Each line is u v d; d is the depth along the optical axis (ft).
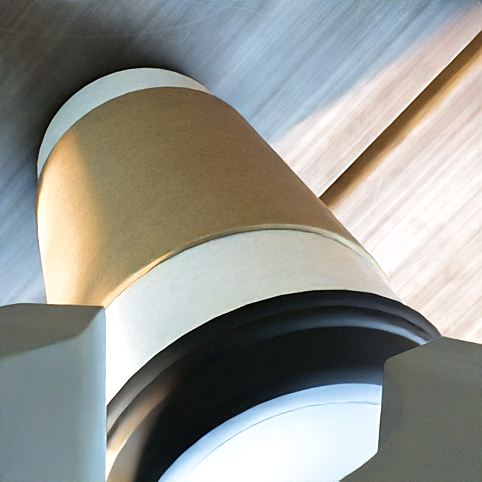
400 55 0.914
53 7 0.799
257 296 0.596
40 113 0.843
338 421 0.596
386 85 0.927
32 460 0.427
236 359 0.574
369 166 0.974
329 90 0.912
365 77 0.916
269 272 0.613
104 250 0.672
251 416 0.567
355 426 0.601
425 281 1.068
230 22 0.850
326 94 0.913
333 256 0.644
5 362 0.401
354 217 0.996
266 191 0.683
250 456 0.594
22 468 0.422
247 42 0.864
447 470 0.318
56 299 0.706
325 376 0.569
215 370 0.574
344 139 0.944
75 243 0.703
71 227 0.717
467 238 1.053
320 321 0.586
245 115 0.901
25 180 0.872
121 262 0.653
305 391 0.567
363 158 0.981
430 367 0.427
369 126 0.945
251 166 0.710
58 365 0.434
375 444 0.614
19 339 0.427
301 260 0.627
